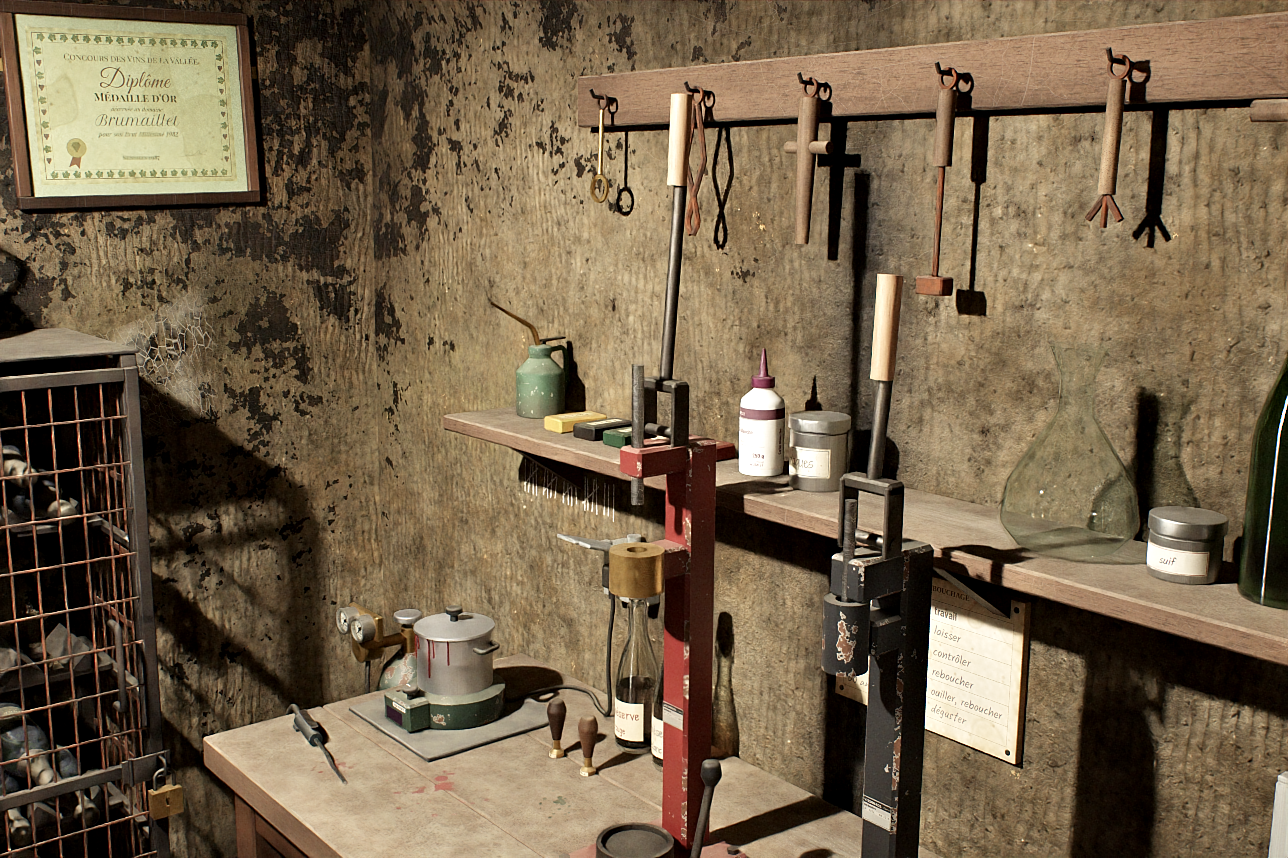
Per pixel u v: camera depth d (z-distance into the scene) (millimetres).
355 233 2746
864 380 1765
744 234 1913
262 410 2675
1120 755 1532
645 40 2036
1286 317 1329
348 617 2540
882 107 1653
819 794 1926
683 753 1688
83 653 2101
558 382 2194
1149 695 1495
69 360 2416
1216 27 1317
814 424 1667
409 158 2619
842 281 1774
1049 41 1462
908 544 1391
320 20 2620
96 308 2433
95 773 2143
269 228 2624
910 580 1373
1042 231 1531
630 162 2098
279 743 2075
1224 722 1428
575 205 2223
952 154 1613
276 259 2644
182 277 2527
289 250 2659
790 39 1799
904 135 1666
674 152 1547
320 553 2805
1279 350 1337
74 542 2438
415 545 2781
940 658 1710
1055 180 1511
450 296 2564
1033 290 1549
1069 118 1487
